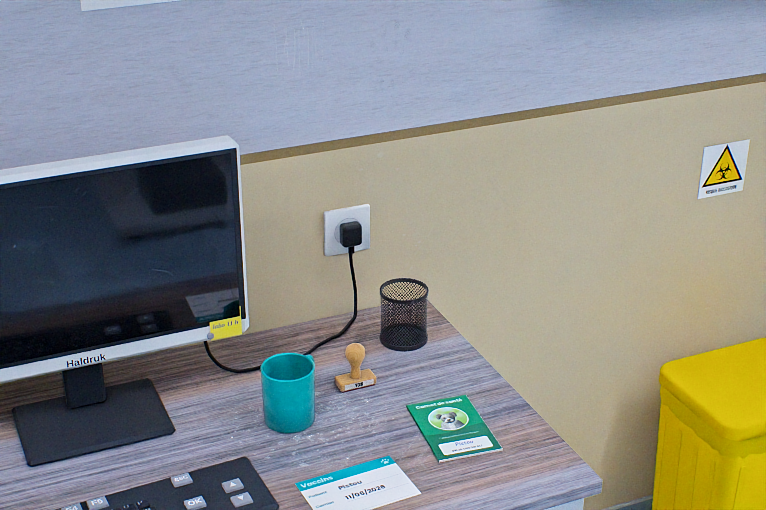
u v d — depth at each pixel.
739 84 2.347
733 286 2.568
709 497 2.389
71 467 1.780
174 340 1.864
